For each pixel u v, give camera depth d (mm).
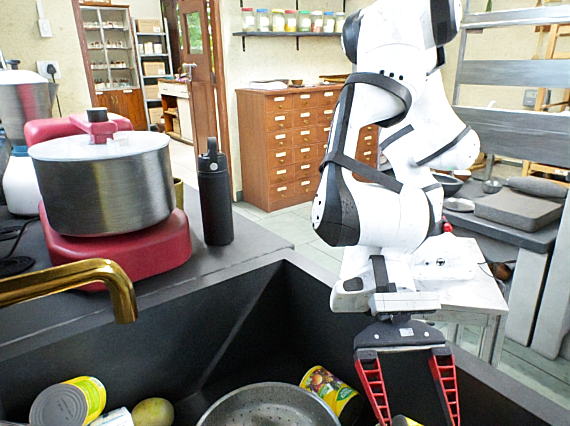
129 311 401
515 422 524
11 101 1051
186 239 840
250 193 3563
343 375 814
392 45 629
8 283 336
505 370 1684
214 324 829
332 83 3563
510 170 4133
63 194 724
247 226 1062
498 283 2172
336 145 601
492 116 2217
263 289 882
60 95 2638
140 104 6831
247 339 896
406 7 654
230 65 3271
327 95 3408
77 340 668
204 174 896
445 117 913
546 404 514
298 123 3311
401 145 1009
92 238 788
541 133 2042
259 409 810
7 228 1070
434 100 894
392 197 582
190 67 3581
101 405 658
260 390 745
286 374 896
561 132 1973
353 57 790
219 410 710
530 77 2044
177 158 5287
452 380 551
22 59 2471
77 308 732
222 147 3542
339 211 558
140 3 6771
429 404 640
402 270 618
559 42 3799
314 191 3631
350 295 604
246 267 857
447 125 912
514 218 1732
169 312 757
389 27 638
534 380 1632
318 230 588
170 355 786
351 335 762
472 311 941
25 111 1070
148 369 765
